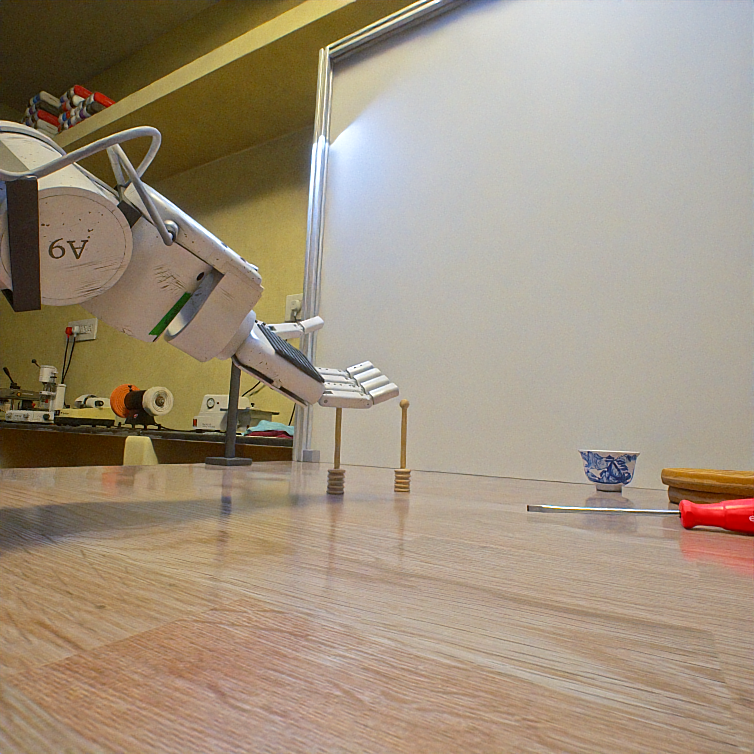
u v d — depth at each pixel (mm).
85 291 296
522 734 102
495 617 171
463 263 938
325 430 1066
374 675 126
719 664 139
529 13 929
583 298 809
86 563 213
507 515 410
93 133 2078
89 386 2550
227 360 2043
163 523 311
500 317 883
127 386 1993
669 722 108
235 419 872
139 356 2359
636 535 340
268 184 2057
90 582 188
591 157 831
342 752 94
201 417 1721
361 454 1007
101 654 129
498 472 849
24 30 2635
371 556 251
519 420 841
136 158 2266
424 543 288
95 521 306
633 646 150
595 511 401
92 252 284
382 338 1016
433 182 998
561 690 121
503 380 865
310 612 169
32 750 89
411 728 103
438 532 324
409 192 1027
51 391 2354
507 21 953
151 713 104
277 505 411
